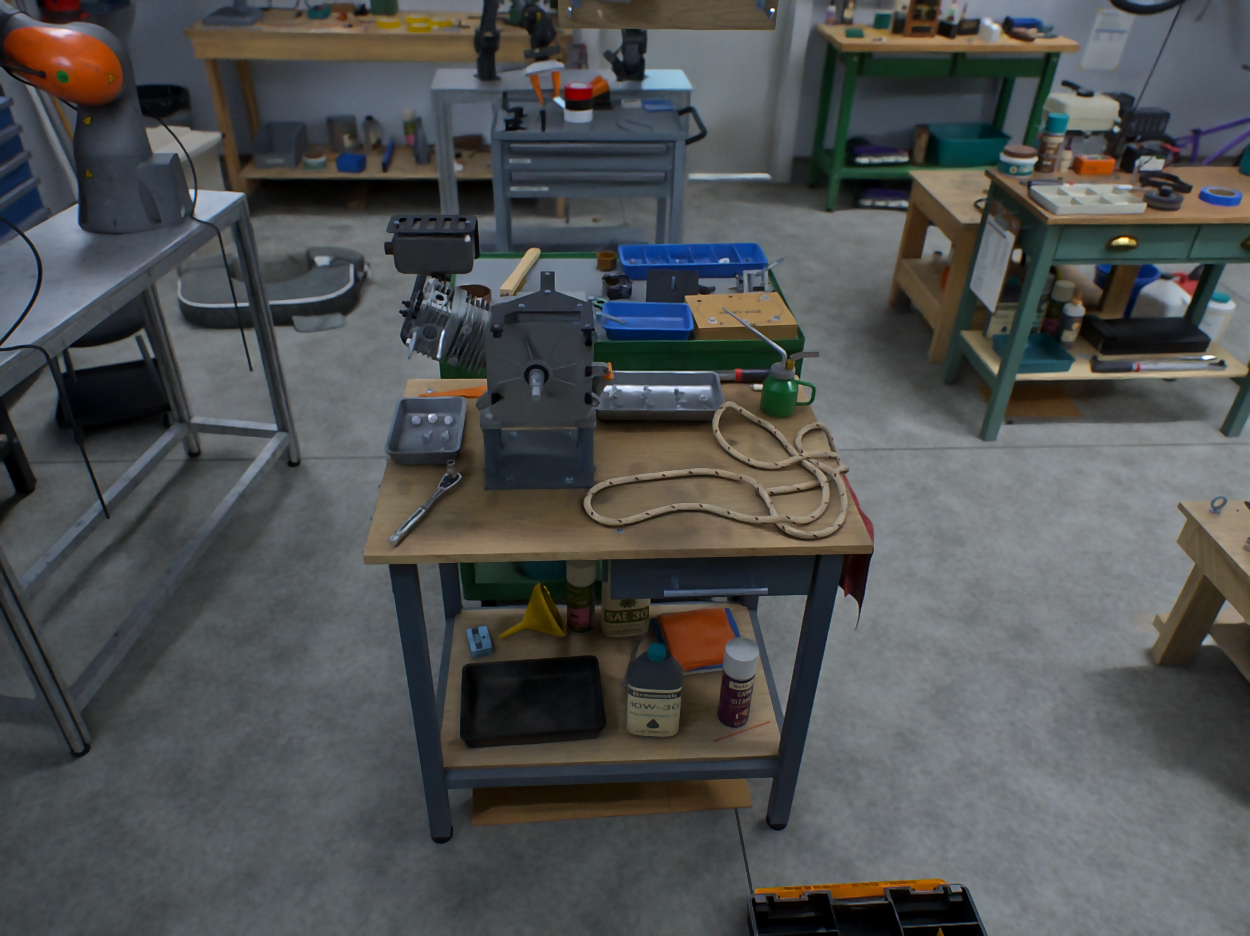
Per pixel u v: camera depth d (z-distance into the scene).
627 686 1.815
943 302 3.507
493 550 1.433
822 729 2.160
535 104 3.448
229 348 3.645
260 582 2.538
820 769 2.068
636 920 1.776
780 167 5.419
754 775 1.838
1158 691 2.277
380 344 3.697
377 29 4.386
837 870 1.869
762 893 1.753
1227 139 5.491
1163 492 2.964
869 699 2.237
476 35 3.528
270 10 4.740
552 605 2.147
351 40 4.338
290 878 1.834
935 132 5.213
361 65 4.990
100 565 2.583
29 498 2.828
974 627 2.446
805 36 5.018
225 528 2.727
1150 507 2.897
